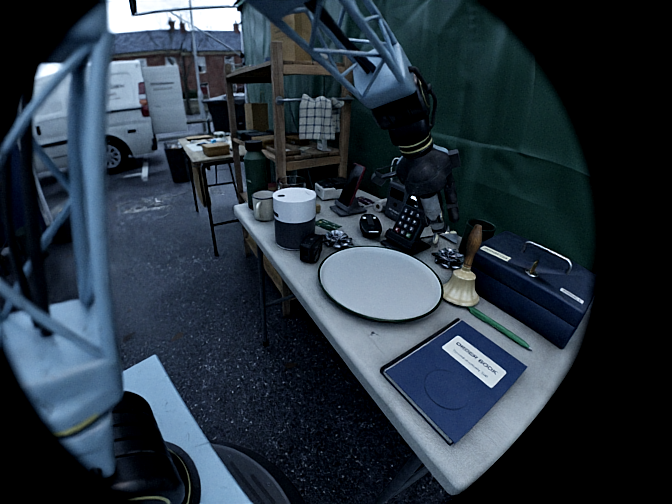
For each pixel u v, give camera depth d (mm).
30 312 127
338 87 1328
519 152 681
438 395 350
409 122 428
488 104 717
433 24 787
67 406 151
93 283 151
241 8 2256
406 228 689
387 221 873
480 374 371
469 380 365
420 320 494
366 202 1020
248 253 2076
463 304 508
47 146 3845
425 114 396
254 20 2072
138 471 212
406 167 487
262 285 1148
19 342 156
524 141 663
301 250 658
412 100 379
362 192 1124
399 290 560
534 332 445
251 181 923
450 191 543
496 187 771
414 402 345
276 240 747
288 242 714
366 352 438
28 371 138
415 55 890
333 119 1074
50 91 104
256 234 820
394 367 395
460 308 516
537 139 630
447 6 724
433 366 392
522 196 708
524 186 696
